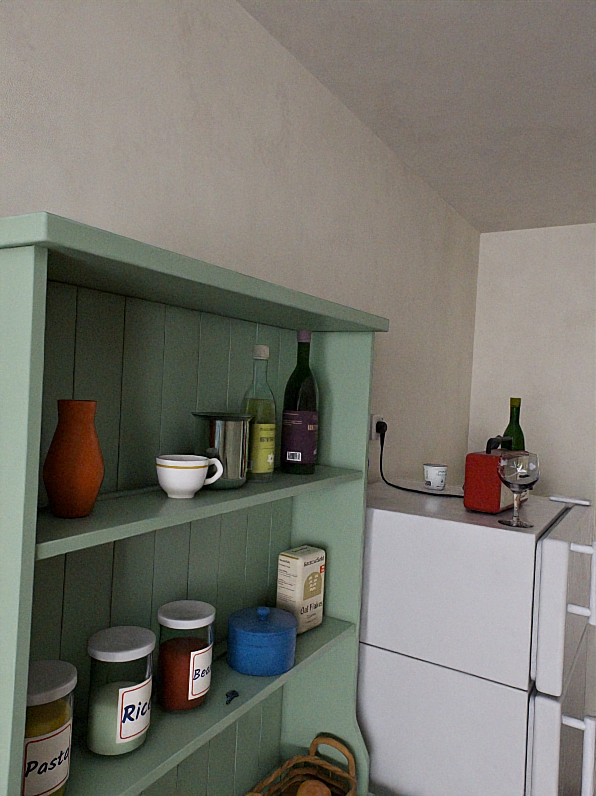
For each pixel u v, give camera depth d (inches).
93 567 37.78
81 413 30.94
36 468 25.62
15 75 33.15
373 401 76.14
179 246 44.58
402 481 76.61
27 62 33.71
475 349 114.16
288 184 56.67
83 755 34.15
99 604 38.37
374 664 58.12
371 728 58.24
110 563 38.94
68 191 36.27
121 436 39.10
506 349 111.31
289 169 56.68
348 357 55.19
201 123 45.96
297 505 57.84
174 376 43.01
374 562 58.17
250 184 51.61
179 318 43.14
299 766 57.52
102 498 35.83
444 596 54.69
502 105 63.80
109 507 34.00
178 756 34.81
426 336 91.66
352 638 54.80
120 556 39.63
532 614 51.49
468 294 109.49
